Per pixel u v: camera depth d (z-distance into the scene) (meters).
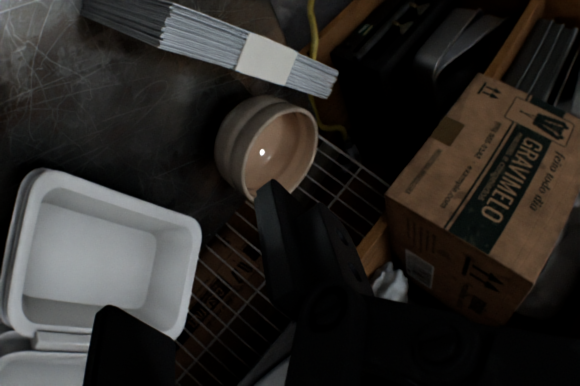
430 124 1.047
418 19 0.920
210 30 0.265
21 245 0.299
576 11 0.766
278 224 0.093
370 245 0.621
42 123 0.350
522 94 0.579
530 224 0.468
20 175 0.355
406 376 0.061
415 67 0.922
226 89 0.501
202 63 0.456
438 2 0.934
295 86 0.358
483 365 0.056
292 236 0.095
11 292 0.289
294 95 0.598
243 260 0.918
